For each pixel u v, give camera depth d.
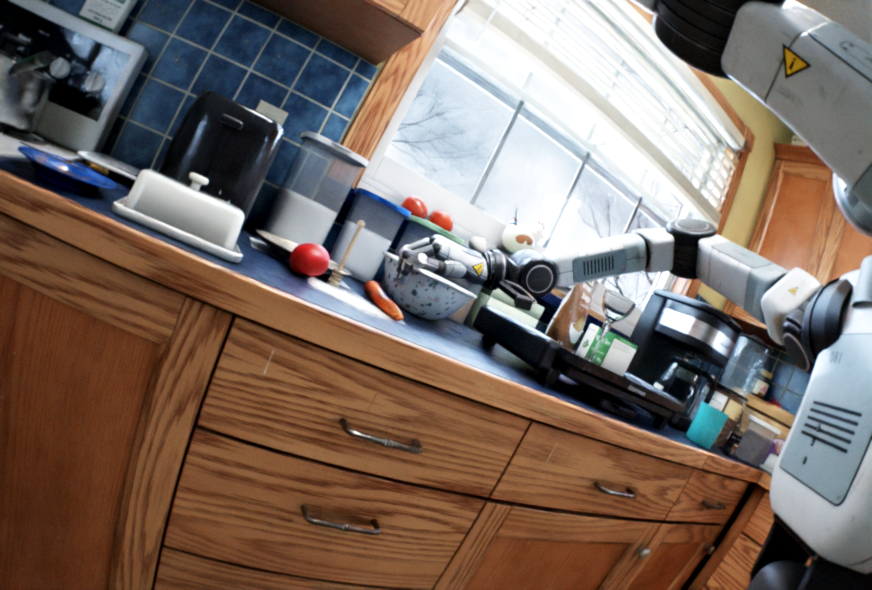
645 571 1.069
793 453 0.418
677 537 1.065
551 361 0.783
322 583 0.656
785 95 0.253
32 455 0.441
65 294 0.419
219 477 0.548
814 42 0.214
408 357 0.592
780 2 0.238
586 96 1.237
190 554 0.559
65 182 0.430
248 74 0.934
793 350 0.542
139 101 0.849
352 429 0.575
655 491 0.938
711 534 1.169
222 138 0.627
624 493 0.835
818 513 0.316
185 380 0.503
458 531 0.731
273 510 0.590
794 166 1.661
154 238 0.447
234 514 0.569
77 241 0.401
